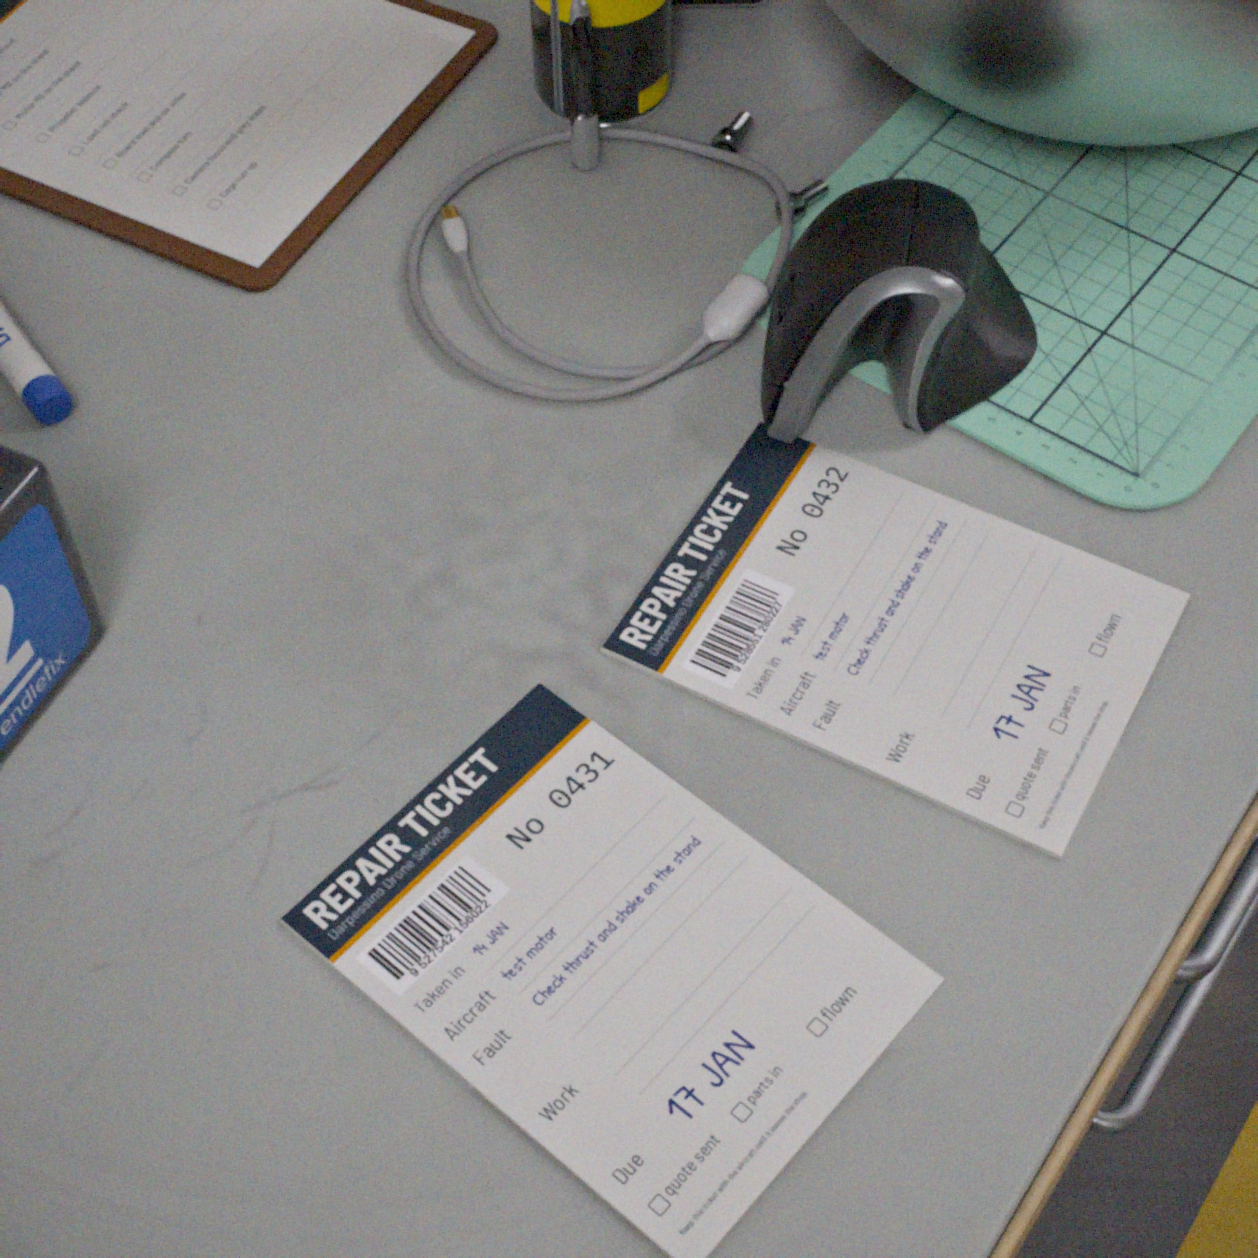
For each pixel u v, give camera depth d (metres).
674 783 0.568
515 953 0.536
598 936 0.539
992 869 0.553
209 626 0.605
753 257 0.694
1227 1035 1.471
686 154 0.732
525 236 0.706
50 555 0.557
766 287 0.660
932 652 0.594
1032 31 0.624
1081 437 0.644
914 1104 0.512
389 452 0.646
